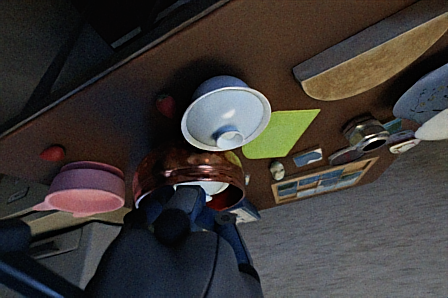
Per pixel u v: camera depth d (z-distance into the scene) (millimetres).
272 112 279
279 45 194
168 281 85
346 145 401
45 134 252
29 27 713
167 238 102
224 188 332
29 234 79
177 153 229
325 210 729
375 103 296
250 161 401
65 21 713
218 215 176
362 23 187
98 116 239
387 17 185
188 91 226
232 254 99
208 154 233
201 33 173
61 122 238
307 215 746
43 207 314
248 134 202
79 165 315
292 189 559
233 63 203
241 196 301
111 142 285
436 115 220
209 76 213
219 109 169
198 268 86
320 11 172
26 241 78
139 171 244
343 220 691
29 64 823
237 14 165
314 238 702
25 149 271
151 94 222
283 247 729
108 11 699
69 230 576
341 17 179
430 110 236
